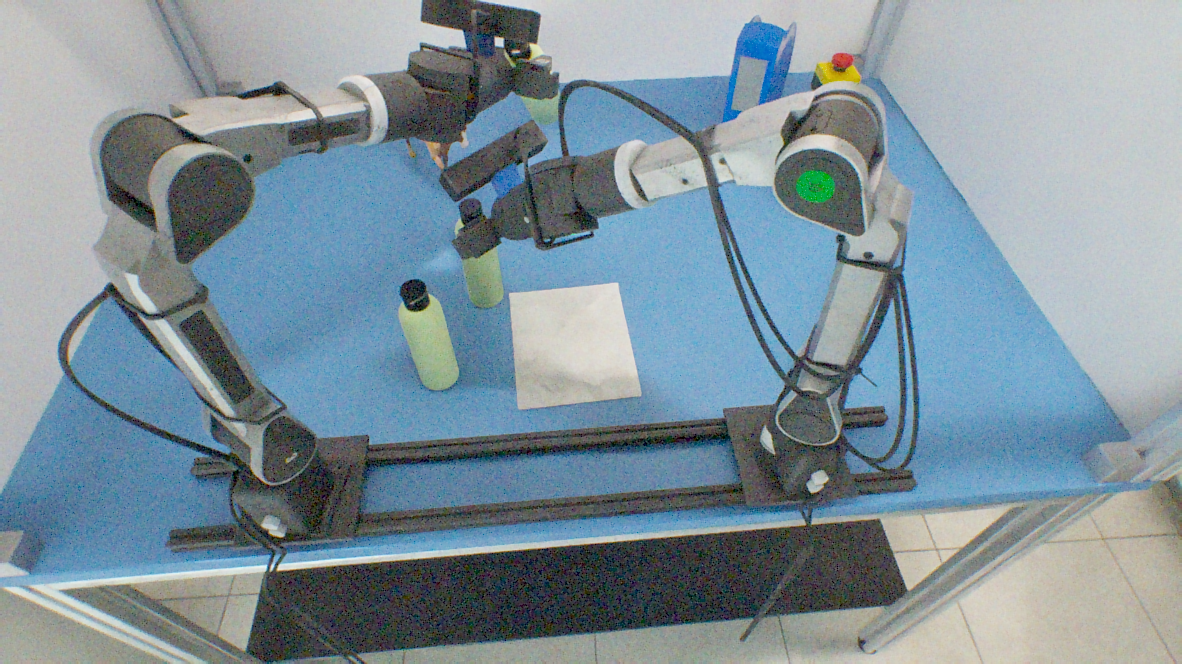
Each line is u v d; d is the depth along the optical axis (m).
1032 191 0.939
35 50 0.851
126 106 1.031
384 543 0.717
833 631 1.511
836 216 0.454
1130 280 0.790
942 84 1.132
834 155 0.422
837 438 0.652
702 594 1.337
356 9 1.179
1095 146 0.827
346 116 0.521
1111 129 0.802
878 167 0.478
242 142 0.452
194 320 0.487
